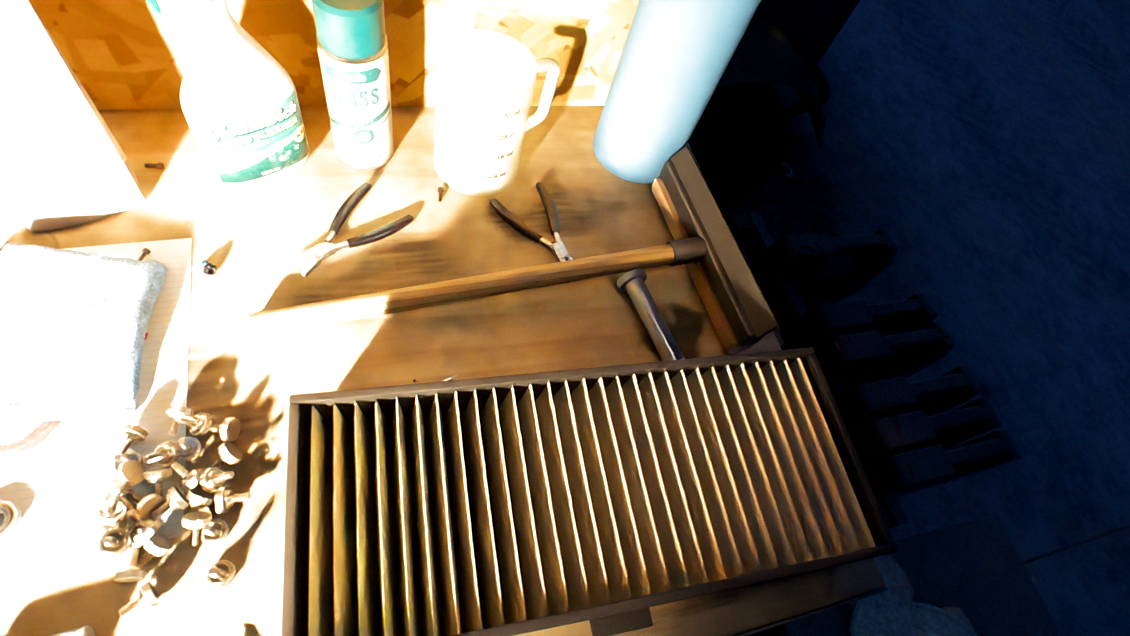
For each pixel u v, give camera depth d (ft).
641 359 2.066
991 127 8.827
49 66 1.530
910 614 3.033
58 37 1.864
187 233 1.948
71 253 1.751
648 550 1.544
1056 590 5.179
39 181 1.727
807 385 1.846
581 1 2.206
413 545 1.536
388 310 1.883
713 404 1.794
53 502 1.486
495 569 1.400
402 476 1.477
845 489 1.706
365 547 1.430
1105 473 5.957
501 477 1.545
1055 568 5.288
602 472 1.566
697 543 1.512
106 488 1.527
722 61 2.023
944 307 6.675
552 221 2.258
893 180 7.658
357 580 1.459
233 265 1.925
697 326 2.185
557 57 2.405
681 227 2.291
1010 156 8.537
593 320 2.106
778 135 5.410
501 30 2.234
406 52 2.220
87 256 1.760
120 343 1.639
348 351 1.859
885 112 8.421
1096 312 7.191
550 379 1.642
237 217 2.018
